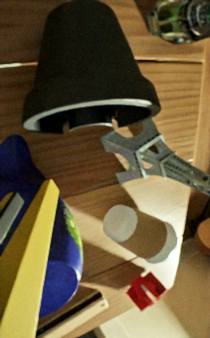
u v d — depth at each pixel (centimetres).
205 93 139.5
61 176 27.2
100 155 28.8
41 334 32.8
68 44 15.6
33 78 22.0
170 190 37.5
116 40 16.4
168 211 39.2
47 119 21.7
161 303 140.3
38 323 34.0
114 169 30.5
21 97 22.1
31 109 15.5
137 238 29.3
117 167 30.7
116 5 23.1
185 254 175.5
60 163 26.6
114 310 42.5
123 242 29.3
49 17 17.4
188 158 36.9
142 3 24.3
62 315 34.8
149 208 36.5
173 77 30.0
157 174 26.5
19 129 23.1
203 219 188.9
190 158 37.2
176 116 32.6
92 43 15.5
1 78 20.6
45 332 33.0
